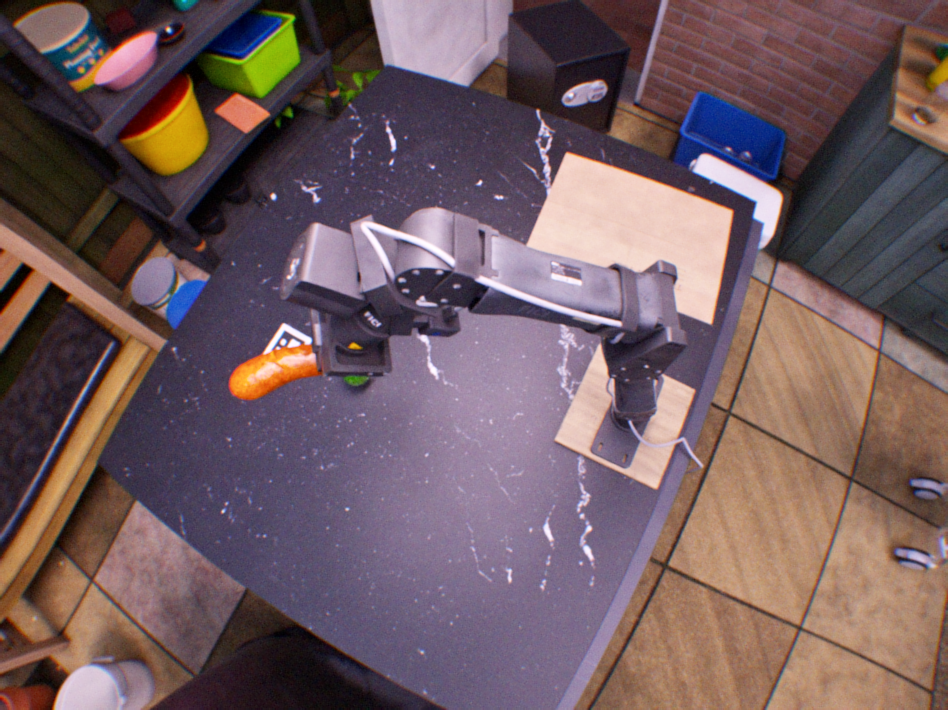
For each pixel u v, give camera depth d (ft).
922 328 5.553
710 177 5.575
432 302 1.384
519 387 3.014
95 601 5.017
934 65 3.913
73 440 4.208
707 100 6.434
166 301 5.876
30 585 5.062
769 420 5.664
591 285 1.404
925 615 4.692
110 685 4.586
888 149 3.979
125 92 3.561
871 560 4.977
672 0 5.482
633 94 7.542
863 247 5.200
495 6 6.863
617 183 3.506
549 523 2.737
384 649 2.511
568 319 1.435
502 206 3.466
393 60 5.573
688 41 5.924
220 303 3.269
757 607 4.926
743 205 3.452
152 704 4.604
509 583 2.629
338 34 8.200
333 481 2.844
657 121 7.342
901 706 4.376
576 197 3.466
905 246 4.759
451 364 3.074
